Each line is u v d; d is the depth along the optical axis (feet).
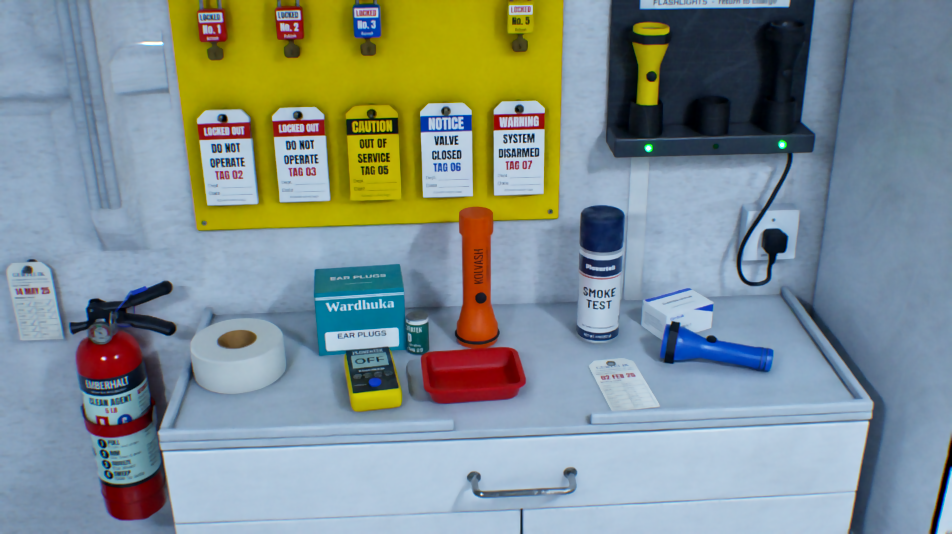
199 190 5.150
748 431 4.574
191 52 4.859
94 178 4.891
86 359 5.164
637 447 4.573
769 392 4.734
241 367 4.714
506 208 5.290
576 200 5.336
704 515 4.758
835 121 5.237
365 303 4.993
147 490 5.533
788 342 5.150
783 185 5.369
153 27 4.837
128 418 5.315
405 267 5.439
